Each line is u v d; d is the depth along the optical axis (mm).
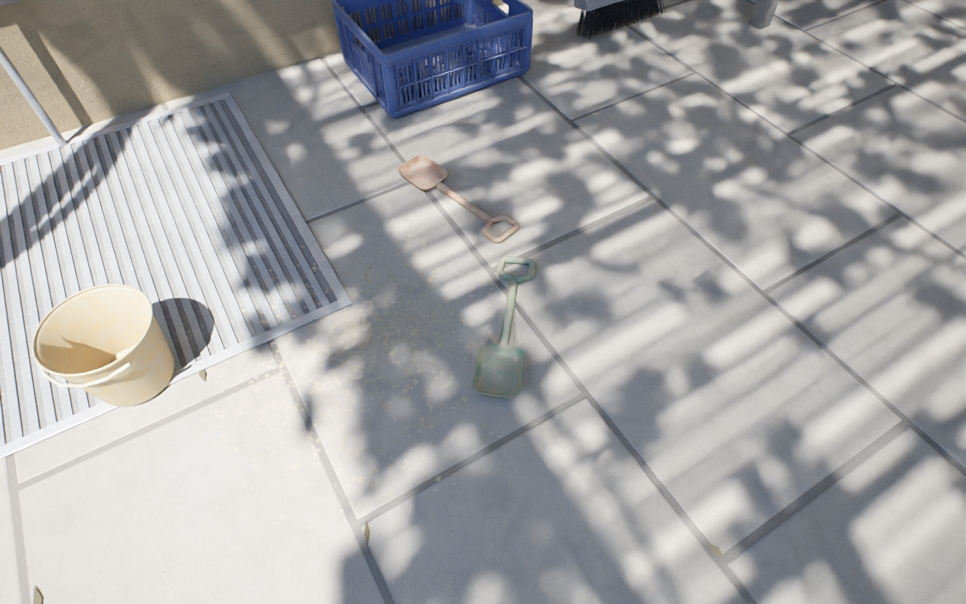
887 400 974
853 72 1568
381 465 901
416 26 1612
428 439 927
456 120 1434
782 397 975
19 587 793
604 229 1209
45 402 956
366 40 1337
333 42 1594
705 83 1533
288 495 872
